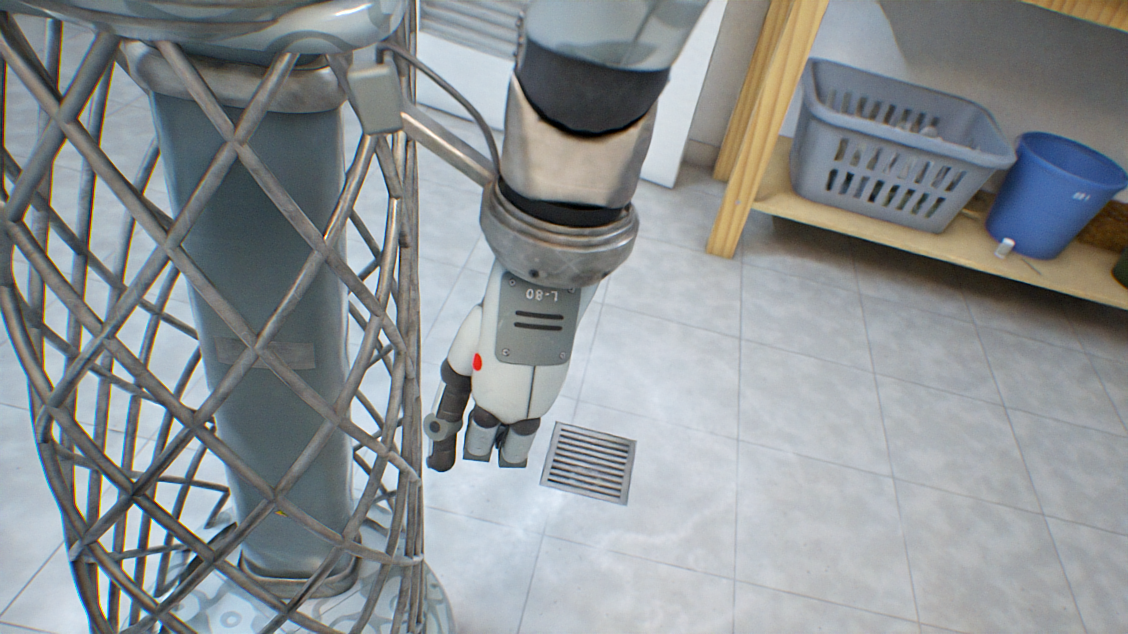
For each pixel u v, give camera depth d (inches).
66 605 39.71
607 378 62.02
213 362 25.63
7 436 46.16
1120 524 62.70
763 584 50.52
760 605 49.25
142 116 75.35
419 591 33.29
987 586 54.62
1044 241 78.06
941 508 59.46
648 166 86.79
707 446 58.83
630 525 51.70
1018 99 84.72
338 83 20.03
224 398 17.95
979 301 84.96
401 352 21.62
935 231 78.51
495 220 11.59
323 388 27.12
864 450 62.46
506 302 12.71
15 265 56.73
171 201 21.74
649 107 10.70
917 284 84.64
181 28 12.82
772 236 85.29
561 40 9.10
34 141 68.46
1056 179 73.53
